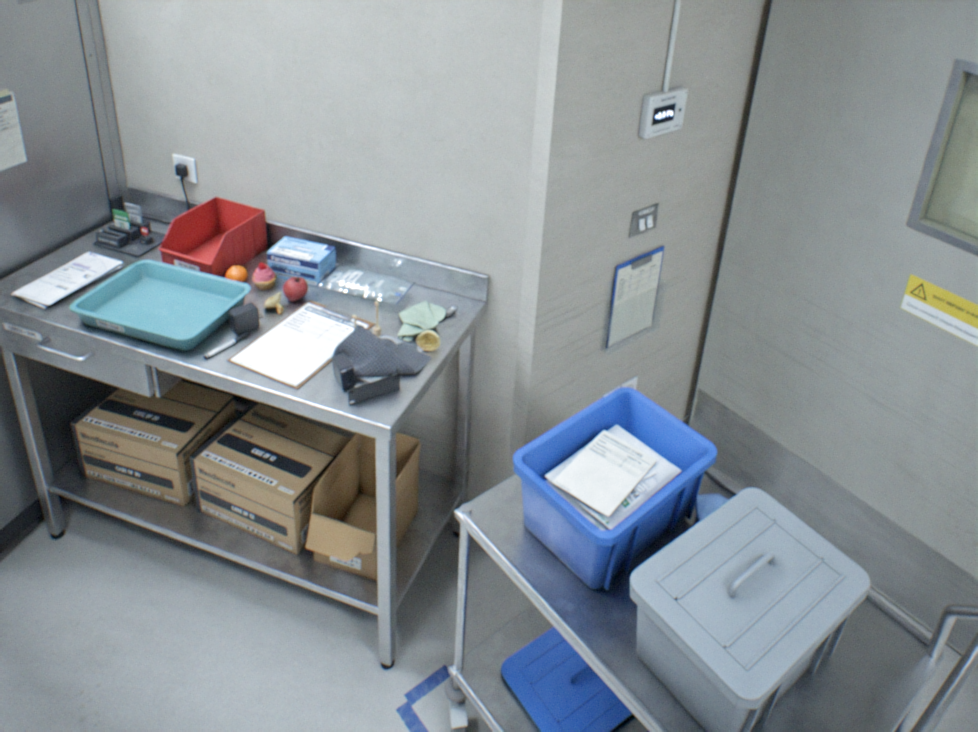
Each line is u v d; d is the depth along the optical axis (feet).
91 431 8.072
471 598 8.319
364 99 7.434
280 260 7.779
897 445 8.195
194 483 7.974
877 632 5.468
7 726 6.837
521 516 6.099
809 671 5.124
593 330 8.398
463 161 7.358
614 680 4.968
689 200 8.748
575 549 5.543
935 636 5.273
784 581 4.986
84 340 6.887
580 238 7.666
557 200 7.228
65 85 7.775
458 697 6.881
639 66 7.325
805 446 9.087
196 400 8.556
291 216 8.249
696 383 10.510
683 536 5.232
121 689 7.193
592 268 7.979
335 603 8.134
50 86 7.618
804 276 8.580
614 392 6.508
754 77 8.733
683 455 6.220
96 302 7.127
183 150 8.362
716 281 9.854
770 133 8.494
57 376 8.402
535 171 7.128
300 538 7.754
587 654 5.134
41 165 7.700
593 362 8.624
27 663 7.328
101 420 8.176
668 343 9.601
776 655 4.533
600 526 5.617
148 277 7.637
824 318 8.510
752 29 8.364
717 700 4.565
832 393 8.649
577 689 6.725
